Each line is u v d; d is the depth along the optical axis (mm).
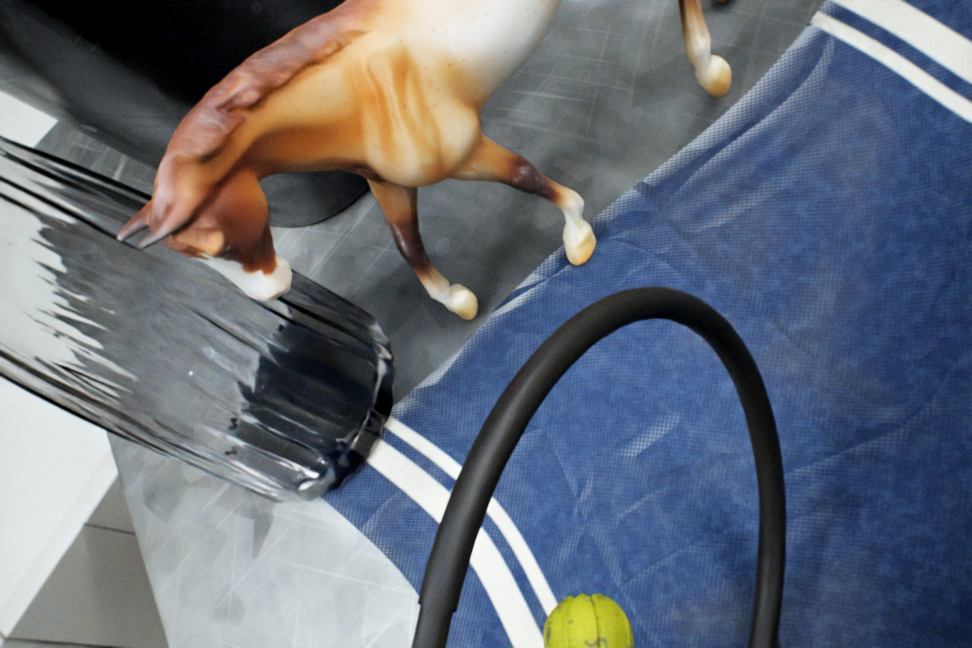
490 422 213
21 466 776
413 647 202
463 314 417
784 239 365
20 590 742
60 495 752
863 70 371
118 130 417
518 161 369
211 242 300
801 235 362
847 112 369
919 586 307
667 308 255
